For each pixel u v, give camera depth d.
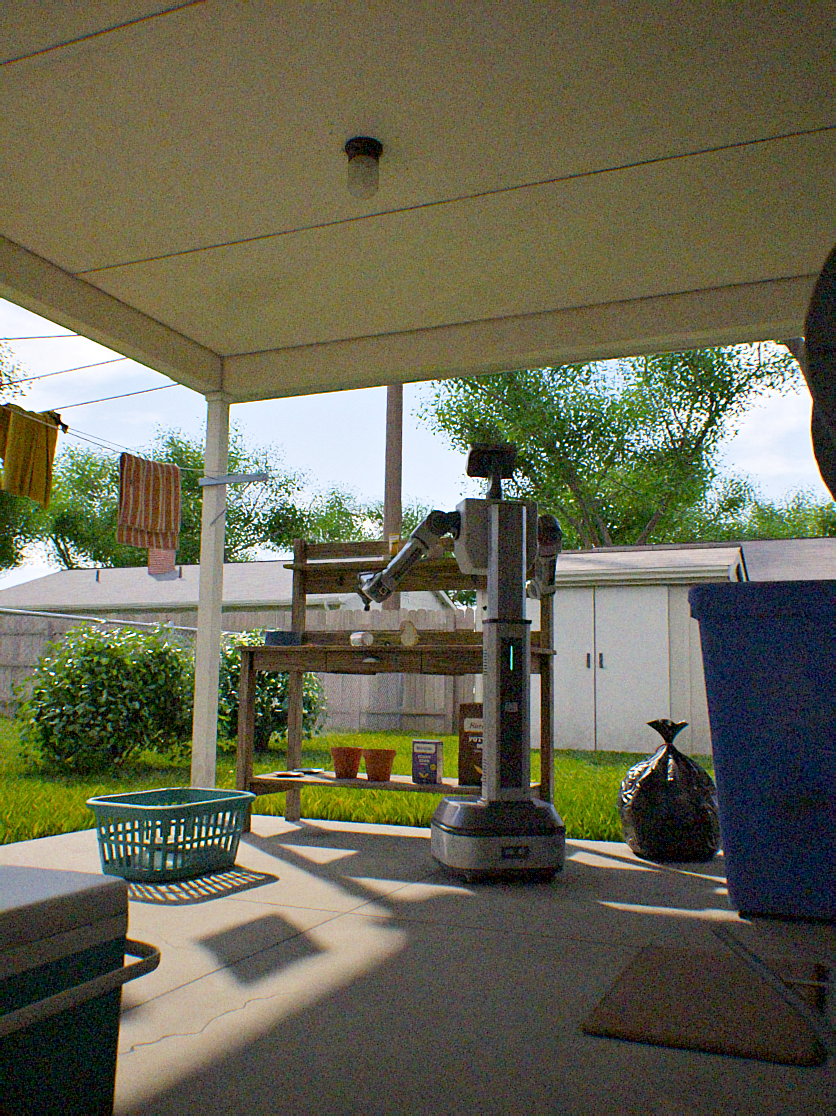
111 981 1.419
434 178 3.399
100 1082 1.486
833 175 3.333
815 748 2.862
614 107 2.965
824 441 1.022
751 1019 1.960
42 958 1.374
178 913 2.856
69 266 4.162
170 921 2.758
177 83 2.878
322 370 5.032
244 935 2.618
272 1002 2.068
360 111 3.007
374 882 3.357
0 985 1.302
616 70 2.787
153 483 4.235
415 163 3.303
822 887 2.827
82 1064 1.449
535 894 3.200
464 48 2.701
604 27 2.605
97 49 2.726
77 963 1.442
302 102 2.965
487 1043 1.847
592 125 3.062
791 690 2.900
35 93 2.935
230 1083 1.642
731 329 4.259
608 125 3.061
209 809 3.459
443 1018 1.984
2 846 3.957
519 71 2.799
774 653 2.926
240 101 2.964
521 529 3.563
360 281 4.276
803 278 4.141
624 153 3.220
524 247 3.921
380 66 2.786
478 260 4.047
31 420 3.912
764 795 2.908
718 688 2.982
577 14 2.557
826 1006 2.091
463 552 3.645
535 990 2.178
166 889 3.187
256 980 2.220
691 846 3.838
